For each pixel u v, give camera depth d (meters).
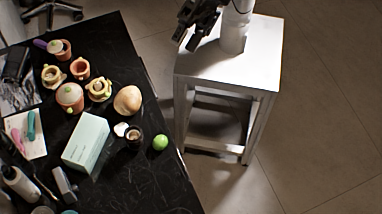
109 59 1.201
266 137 1.979
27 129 1.078
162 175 1.032
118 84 1.160
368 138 1.993
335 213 1.798
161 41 2.243
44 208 0.945
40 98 1.128
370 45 2.294
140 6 2.366
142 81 1.167
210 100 2.070
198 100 2.067
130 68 1.188
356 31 2.341
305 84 2.139
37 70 1.174
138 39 2.245
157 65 2.163
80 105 1.077
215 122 2.010
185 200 1.002
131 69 1.186
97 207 0.983
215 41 1.401
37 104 1.118
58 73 1.126
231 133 1.983
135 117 1.110
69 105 1.043
